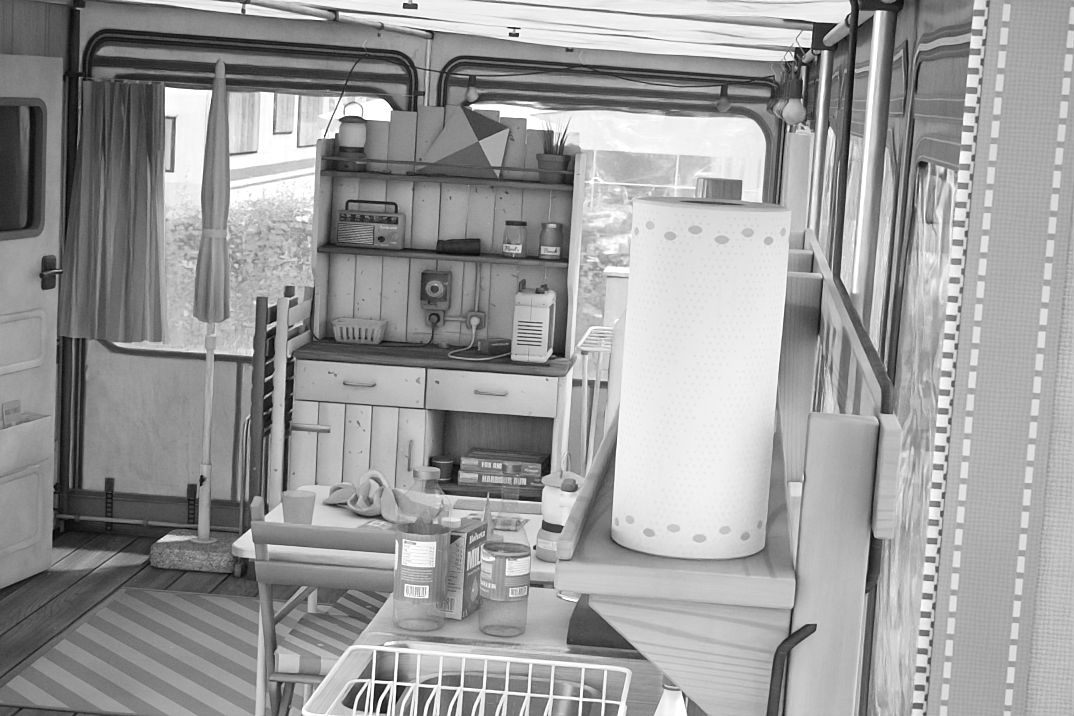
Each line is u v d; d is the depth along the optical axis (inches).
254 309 601.27
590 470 54.04
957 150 57.39
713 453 45.92
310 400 249.57
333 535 153.57
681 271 45.39
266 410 257.45
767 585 45.10
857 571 45.74
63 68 261.85
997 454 17.47
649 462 46.36
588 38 207.34
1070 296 17.30
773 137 255.73
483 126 256.07
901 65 82.29
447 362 246.37
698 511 46.11
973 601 17.59
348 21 204.91
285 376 248.02
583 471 249.81
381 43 259.39
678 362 45.68
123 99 262.79
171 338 588.59
